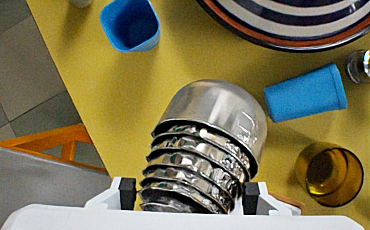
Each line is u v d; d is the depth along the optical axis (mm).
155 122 549
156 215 207
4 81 1318
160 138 268
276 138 541
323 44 461
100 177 674
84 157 1322
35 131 1325
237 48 535
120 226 198
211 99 263
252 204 245
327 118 535
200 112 256
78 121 1314
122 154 554
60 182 679
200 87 272
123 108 550
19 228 189
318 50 456
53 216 202
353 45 526
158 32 442
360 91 530
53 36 548
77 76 550
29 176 681
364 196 540
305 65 532
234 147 252
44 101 1315
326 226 200
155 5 537
